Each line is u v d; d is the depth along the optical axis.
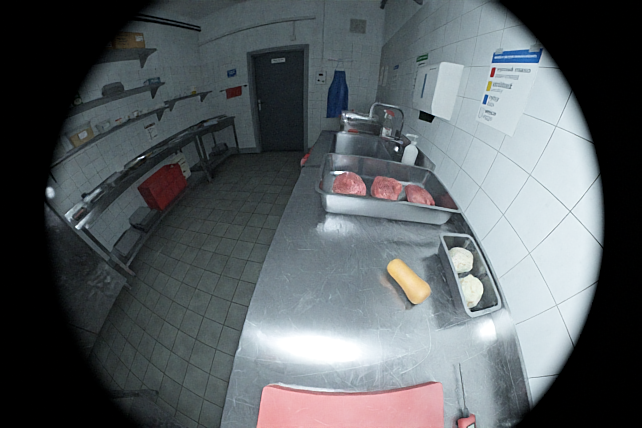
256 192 2.094
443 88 0.460
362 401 0.168
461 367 0.196
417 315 0.309
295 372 0.226
